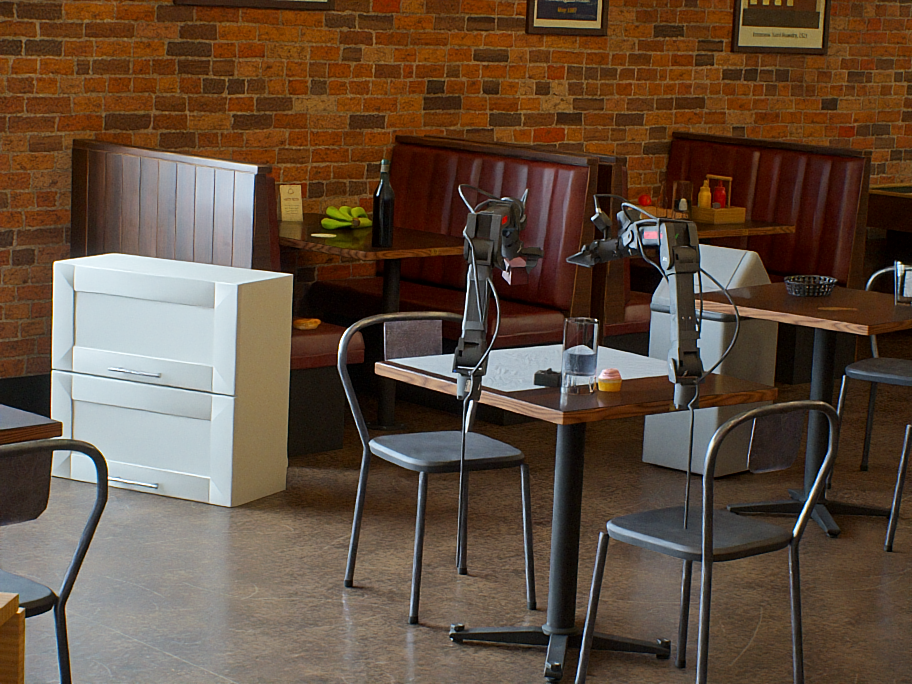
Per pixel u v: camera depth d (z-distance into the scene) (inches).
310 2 367.29
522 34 404.04
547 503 296.56
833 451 211.03
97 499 178.52
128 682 212.88
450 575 257.52
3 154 332.10
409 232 351.46
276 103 366.79
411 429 342.50
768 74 454.93
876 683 223.62
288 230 346.25
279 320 291.13
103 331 292.18
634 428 351.64
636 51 426.07
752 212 419.07
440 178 374.89
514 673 221.33
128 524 274.57
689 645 233.83
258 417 289.17
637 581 258.71
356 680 216.74
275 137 367.71
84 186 338.10
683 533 210.28
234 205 310.04
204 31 354.43
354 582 252.54
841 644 236.83
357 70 377.93
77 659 219.32
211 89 357.10
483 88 399.24
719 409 313.89
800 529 211.74
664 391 217.84
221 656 222.46
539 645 231.30
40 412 342.36
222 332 282.86
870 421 325.02
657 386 220.51
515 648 229.84
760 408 201.18
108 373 292.32
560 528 226.74
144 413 290.61
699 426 316.14
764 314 280.67
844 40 470.91
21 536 266.30
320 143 374.65
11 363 338.57
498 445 246.69
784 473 322.79
